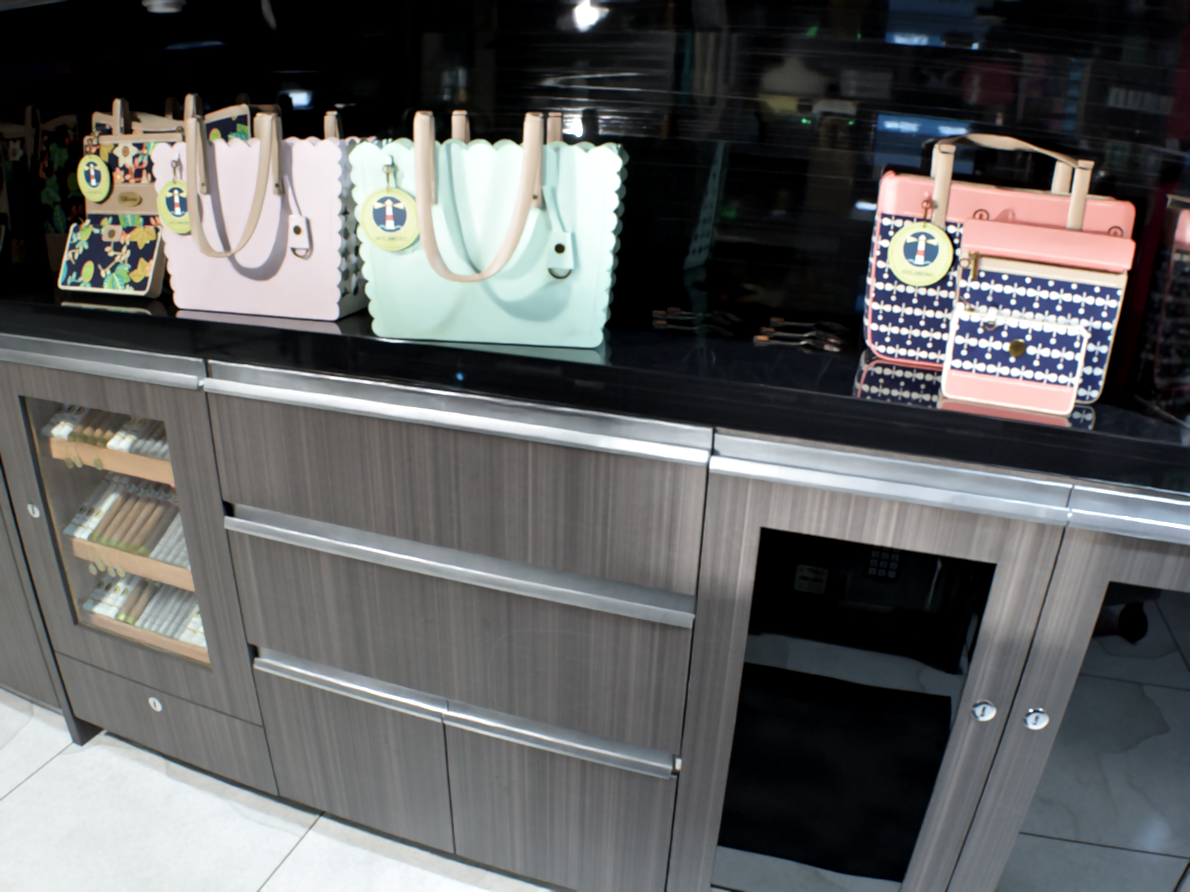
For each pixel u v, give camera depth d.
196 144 1.057
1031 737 0.961
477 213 0.971
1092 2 0.831
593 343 1.033
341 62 1.362
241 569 1.257
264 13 1.296
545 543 1.067
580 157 0.937
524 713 1.183
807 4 1.096
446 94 1.330
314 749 1.361
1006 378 0.881
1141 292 1.125
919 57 1.108
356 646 1.237
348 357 1.075
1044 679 0.930
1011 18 1.022
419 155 0.922
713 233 1.287
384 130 1.384
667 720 1.112
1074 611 0.891
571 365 0.986
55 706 1.602
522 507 1.058
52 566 1.423
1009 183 1.132
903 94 1.133
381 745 1.303
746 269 1.292
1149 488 0.834
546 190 0.949
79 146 1.369
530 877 1.425
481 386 1.031
